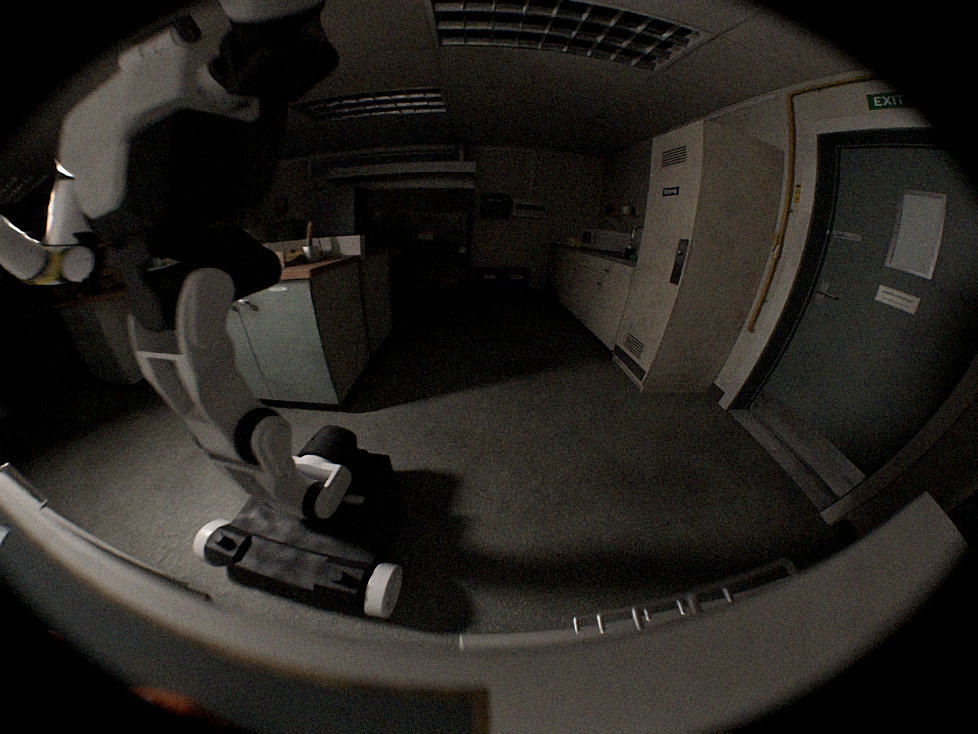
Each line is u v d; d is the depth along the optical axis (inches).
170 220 9.06
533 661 2.96
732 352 60.49
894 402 22.98
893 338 23.68
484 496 40.55
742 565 23.81
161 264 45.14
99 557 2.95
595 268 92.53
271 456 18.54
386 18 17.76
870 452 25.66
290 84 6.60
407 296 149.15
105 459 33.66
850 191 23.69
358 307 62.81
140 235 9.05
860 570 2.60
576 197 128.79
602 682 2.24
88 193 5.71
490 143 109.31
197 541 20.87
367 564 23.24
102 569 2.67
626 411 61.48
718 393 64.08
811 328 42.16
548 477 44.26
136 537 22.13
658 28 15.51
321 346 47.13
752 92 25.38
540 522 35.88
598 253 86.81
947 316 12.94
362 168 101.13
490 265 152.87
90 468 30.22
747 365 54.76
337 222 57.45
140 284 10.11
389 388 67.98
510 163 118.58
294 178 118.07
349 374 60.03
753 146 31.16
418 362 80.69
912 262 17.46
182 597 3.08
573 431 55.34
